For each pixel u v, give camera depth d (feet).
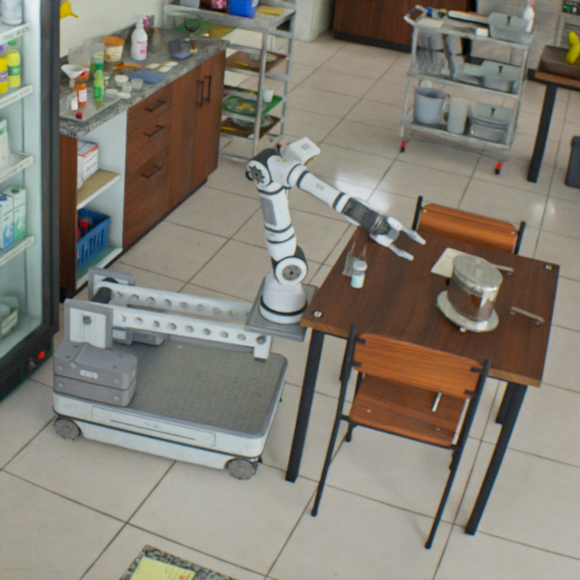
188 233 16.368
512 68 18.973
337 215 17.128
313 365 9.896
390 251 10.942
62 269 13.895
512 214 17.292
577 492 10.229
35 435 11.371
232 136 18.211
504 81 18.402
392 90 23.696
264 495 10.447
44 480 10.622
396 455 11.059
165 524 10.004
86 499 10.351
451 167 19.287
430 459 10.965
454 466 9.211
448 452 11.073
